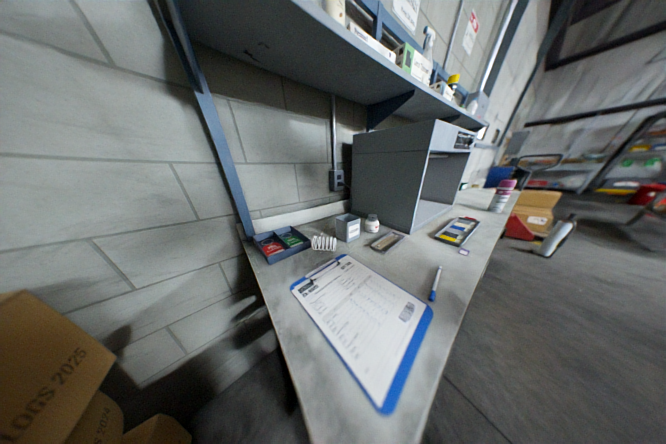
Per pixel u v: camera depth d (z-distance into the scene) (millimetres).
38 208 401
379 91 687
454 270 477
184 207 533
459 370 951
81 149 404
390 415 216
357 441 199
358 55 458
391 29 783
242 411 812
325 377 248
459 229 739
